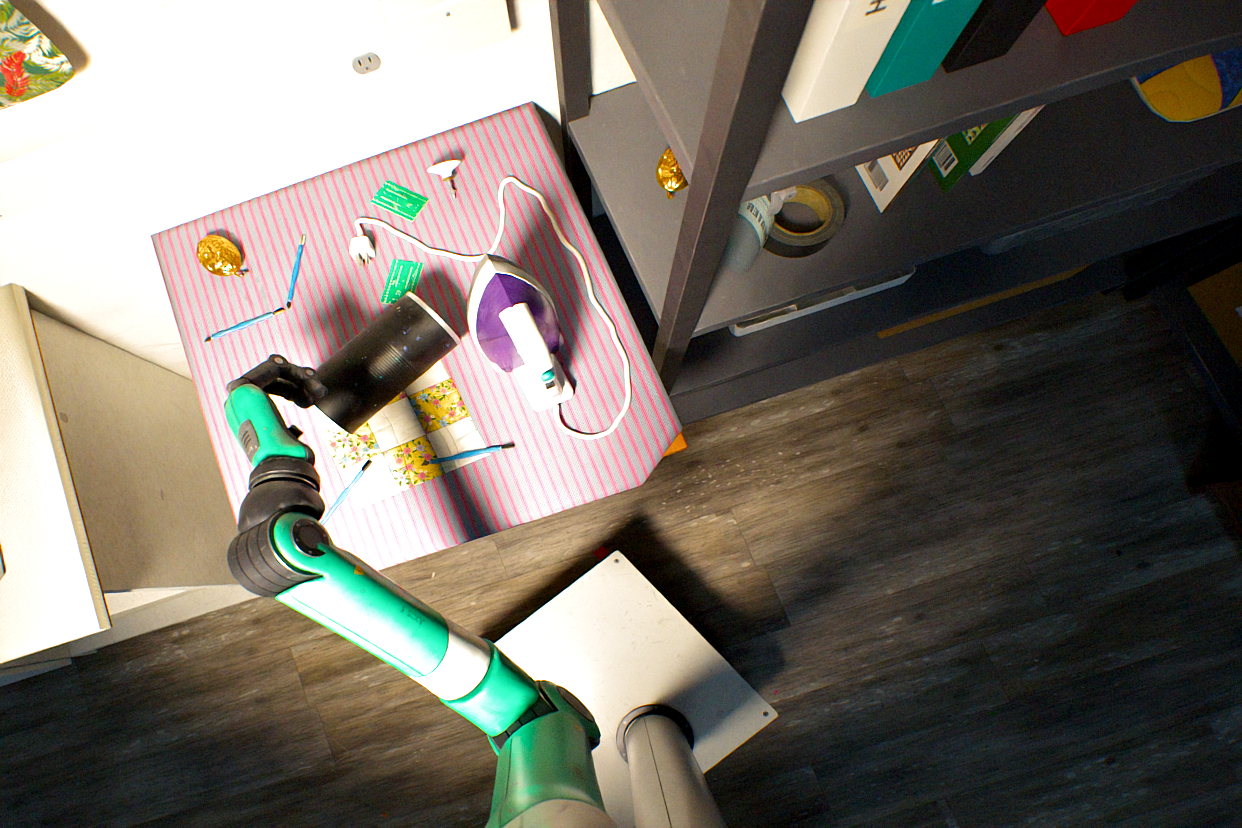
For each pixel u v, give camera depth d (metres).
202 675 1.829
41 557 0.964
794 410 1.794
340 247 1.004
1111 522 1.678
